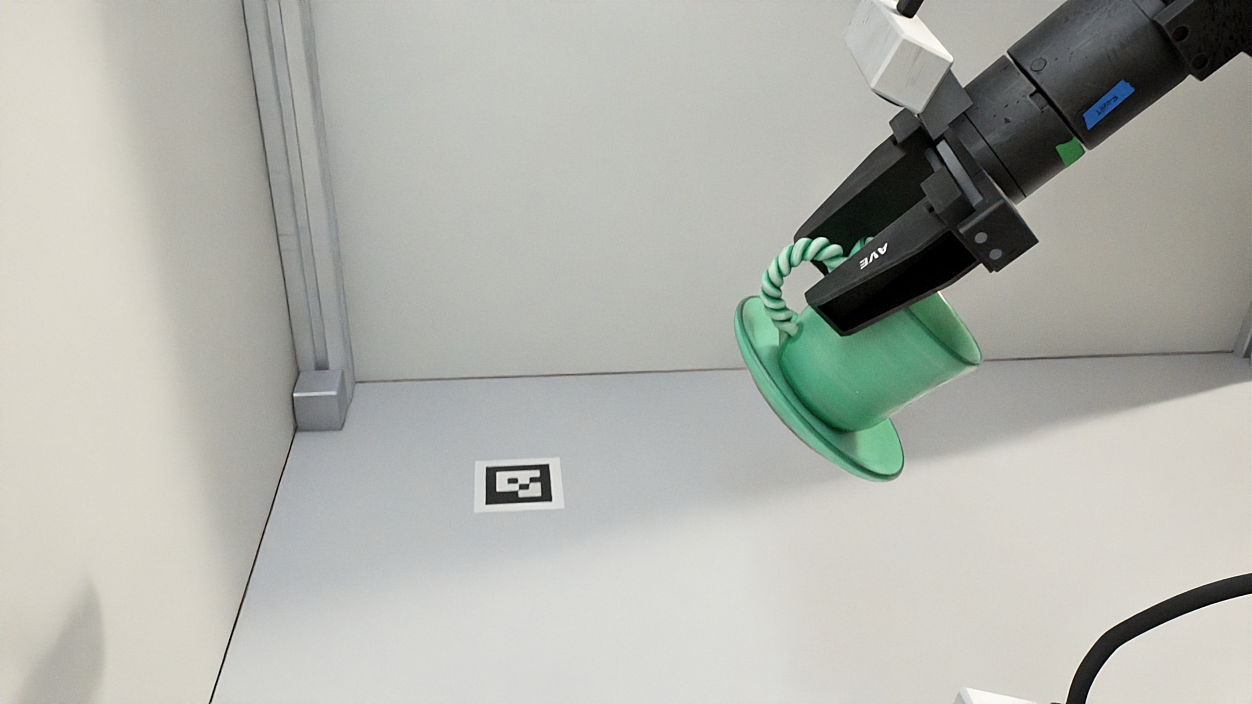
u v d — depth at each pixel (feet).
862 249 1.502
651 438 2.728
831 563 2.292
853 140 2.767
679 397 2.921
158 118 1.724
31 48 1.267
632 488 2.525
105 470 1.451
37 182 1.271
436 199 2.714
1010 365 3.141
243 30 2.313
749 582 2.228
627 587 2.204
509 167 2.694
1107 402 2.956
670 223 2.824
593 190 2.752
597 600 2.166
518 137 2.658
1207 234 3.039
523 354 2.972
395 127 2.608
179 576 1.752
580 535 2.358
